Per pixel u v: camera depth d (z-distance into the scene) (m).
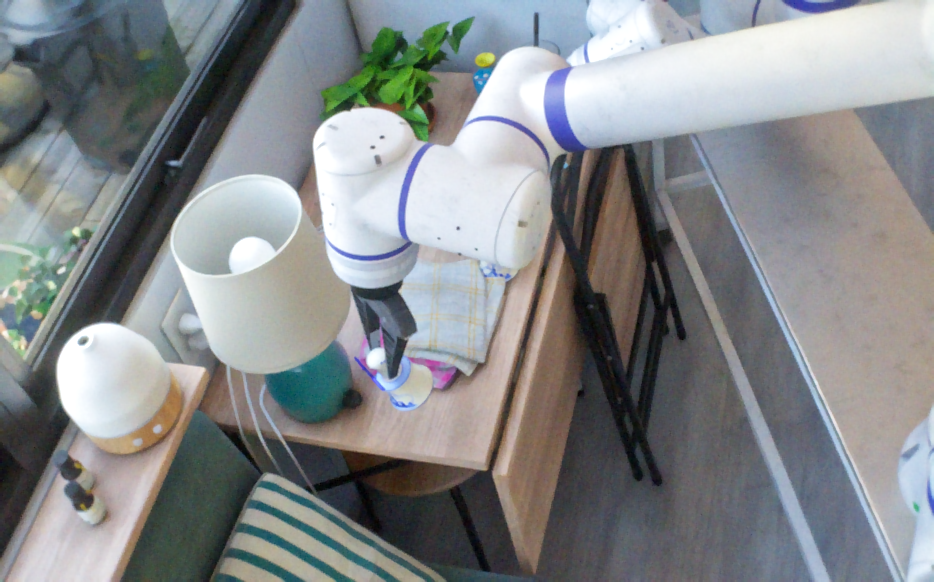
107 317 1.371
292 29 1.766
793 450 2.192
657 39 1.446
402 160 1.023
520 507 1.556
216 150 1.593
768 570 2.036
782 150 1.838
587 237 1.762
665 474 2.212
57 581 1.165
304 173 1.868
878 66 0.843
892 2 0.848
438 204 1.008
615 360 1.876
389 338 1.204
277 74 1.732
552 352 1.671
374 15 1.969
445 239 1.024
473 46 1.971
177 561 1.384
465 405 1.504
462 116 1.893
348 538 1.515
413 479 1.789
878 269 1.641
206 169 1.569
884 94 0.861
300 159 1.847
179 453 1.416
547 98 1.046
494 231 0.996
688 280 2.524
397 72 1.795
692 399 2.315
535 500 1.655
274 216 1.396
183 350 1.523
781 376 2.311
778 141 1.854
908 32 0.821
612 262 1.915
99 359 1.181
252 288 1.245
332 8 1.908
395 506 2.274
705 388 2.327
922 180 2.595
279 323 1.292
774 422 2.242
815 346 1.573
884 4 0.851
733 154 1.852
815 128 1.859
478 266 1.639
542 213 1.040
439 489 1.772
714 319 2.192
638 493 2.195
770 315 2.419
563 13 1.857
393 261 1.104
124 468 1.250
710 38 0.956
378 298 1.161
